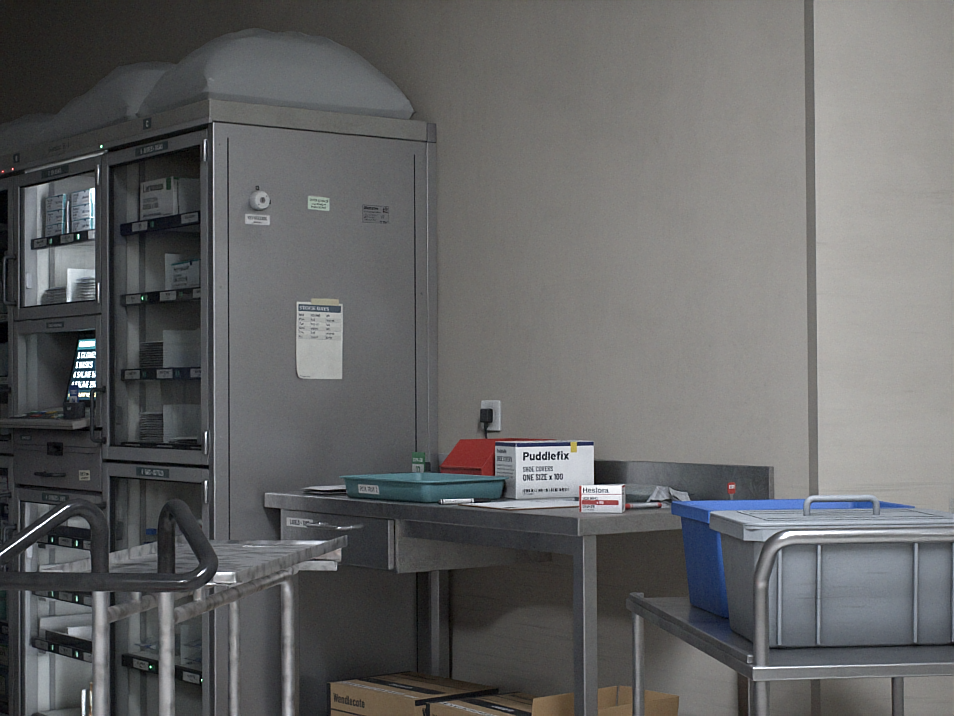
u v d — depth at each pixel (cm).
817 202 403.4
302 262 495.3
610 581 462.7
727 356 429.8
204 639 481.1
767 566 270.6
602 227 466.1
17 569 580.1
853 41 405.2
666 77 447.3
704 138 436.5
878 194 405.2
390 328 512.6
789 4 414.7
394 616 511.6
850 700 402.1
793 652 287.2
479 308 507.7
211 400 478.9
